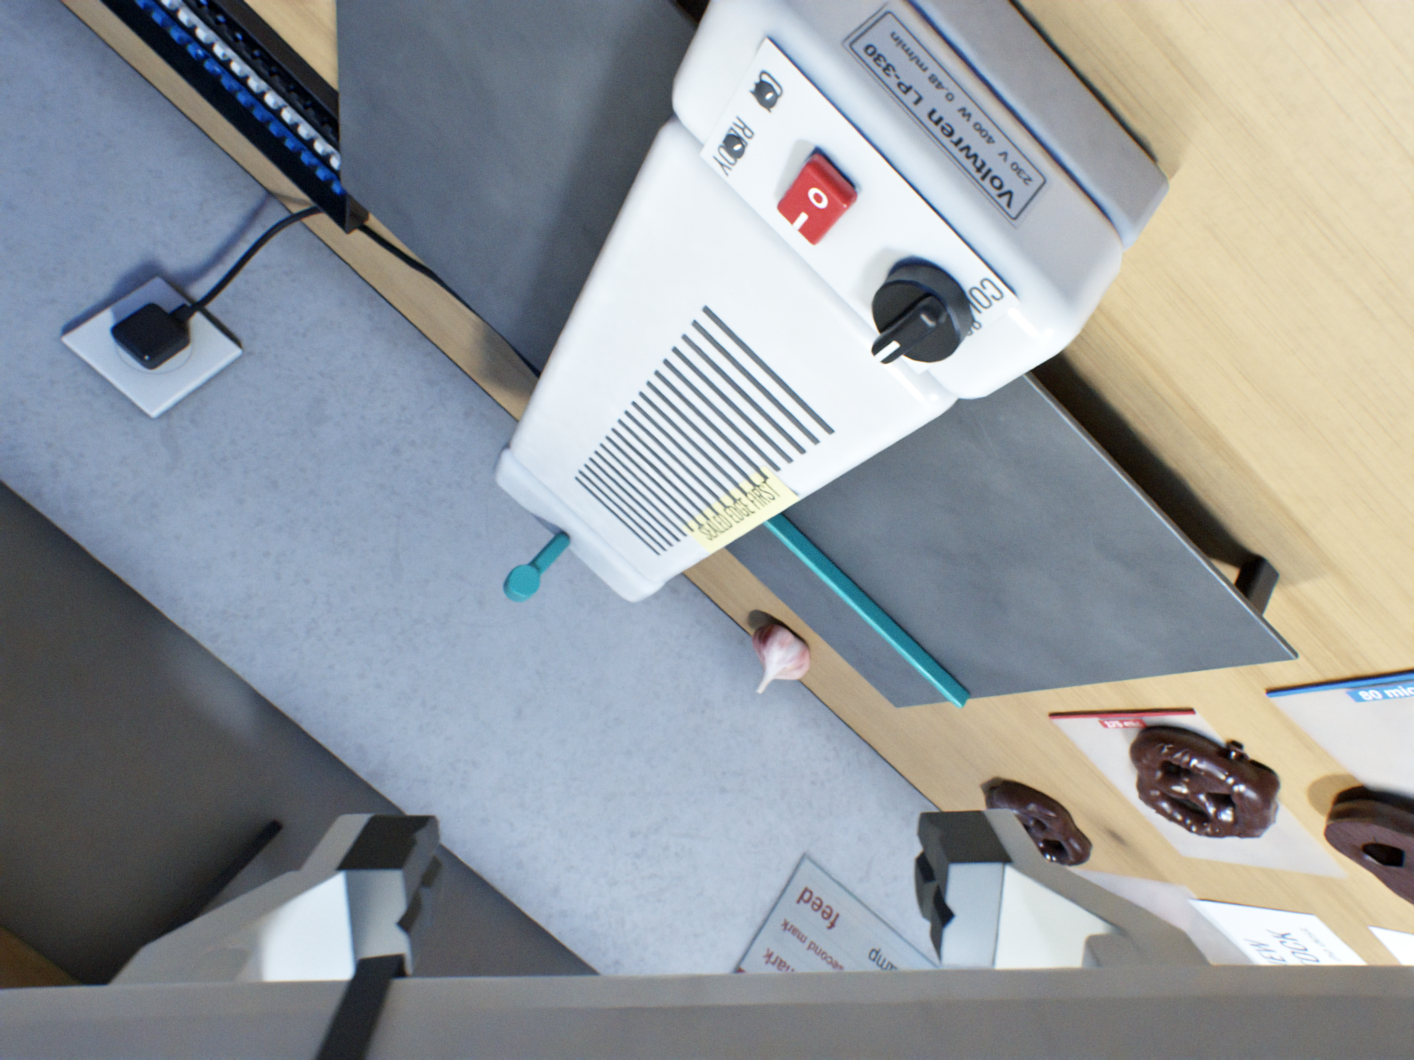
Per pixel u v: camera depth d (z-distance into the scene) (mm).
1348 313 290
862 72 236
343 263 743
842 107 236
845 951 766
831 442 348
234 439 675
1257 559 388
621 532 546
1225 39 256
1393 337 287
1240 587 381
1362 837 451
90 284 663
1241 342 320
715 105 257
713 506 446
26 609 612
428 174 485
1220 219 293
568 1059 80
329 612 672
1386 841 440
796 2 233
